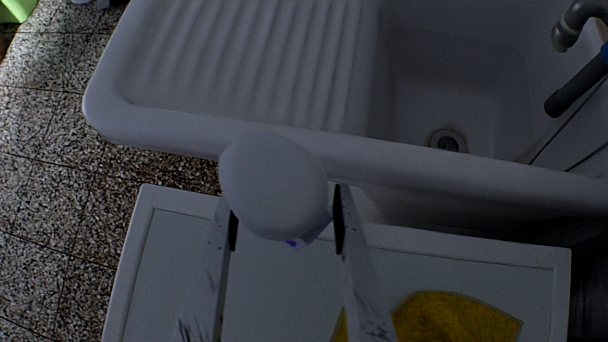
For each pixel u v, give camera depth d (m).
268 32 0.525
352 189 0.742
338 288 0.374
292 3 0.554
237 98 0.485
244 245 0.391
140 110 0.410
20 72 1.567
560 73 0.527
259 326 0.362
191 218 0.402
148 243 0.393
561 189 0.368
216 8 0.509
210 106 0.470
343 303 0.369
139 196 0.410
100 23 1.648
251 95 0.489
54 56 1.589
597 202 0.364
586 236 0.518
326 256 0.386
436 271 0.378
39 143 1.421
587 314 0.467
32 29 1.667
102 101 0.416
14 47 1.630
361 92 0.555
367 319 0.148
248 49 0.510
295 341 0.356
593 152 0.419
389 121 0.714
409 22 0.676
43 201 1.328
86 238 1.276
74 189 1.345
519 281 0.370
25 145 1.420
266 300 0.371
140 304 0.369
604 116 0.409
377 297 0.157
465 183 0.379
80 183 1.354
